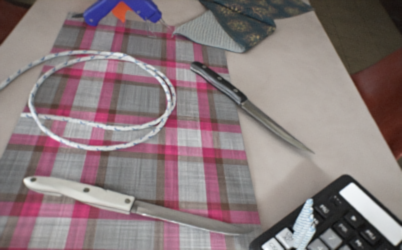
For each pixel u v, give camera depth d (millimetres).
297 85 605
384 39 2680
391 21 2993
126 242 338
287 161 464
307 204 315
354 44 2508
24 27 571
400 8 3290
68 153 402
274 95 570
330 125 540
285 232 353
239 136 479
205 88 544
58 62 520
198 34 656
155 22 608
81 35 584
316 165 470
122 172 397
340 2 3089
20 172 371
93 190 357
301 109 556
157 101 499
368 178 471
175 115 485
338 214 380
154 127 460
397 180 479
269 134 497
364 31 2718
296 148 486
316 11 2825
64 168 386
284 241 347
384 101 1021
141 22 655
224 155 448
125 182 388
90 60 539
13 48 526
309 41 740
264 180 432
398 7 3300
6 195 349
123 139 434
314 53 704
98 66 532
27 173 372
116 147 416
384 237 369
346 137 526
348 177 418
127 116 465
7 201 345
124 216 358
